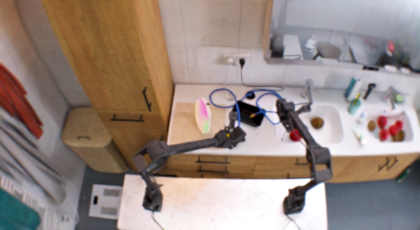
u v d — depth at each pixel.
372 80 1.703
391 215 2.059
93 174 2.467
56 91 1.972
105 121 1.670
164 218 1.501
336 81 1.758
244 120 1.649
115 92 1.415
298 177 1.909
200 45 1.596
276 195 1.545
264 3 1.318
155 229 1.467
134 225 1.480
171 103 1.843
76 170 2.313
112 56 1.191
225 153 1.605
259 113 1.679
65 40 1.106
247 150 1.604
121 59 1.206
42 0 0.904
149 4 1.191
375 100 1.753
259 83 1.844
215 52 1.636
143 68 1.252
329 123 1.794
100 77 1.317
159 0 1.341
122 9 0.974
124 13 0.990
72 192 2.214
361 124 1.655
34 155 1.590
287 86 1.836
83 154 2.144
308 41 1.307
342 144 1.588
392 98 1.625
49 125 1.886
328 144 1.594
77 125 2.077
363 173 1.842
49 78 1.857
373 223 2.053
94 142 1.989
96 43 1.125
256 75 1.780
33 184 1.632
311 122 1.814
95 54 1.182
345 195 2.241
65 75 1.873
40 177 1.578
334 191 2.273
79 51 1.166
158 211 1.515
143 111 1.550
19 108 1.414
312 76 1.742
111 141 2.037
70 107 2.210
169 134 1.683
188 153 1.634
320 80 1.766
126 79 1.323
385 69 1.398
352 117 1.688
